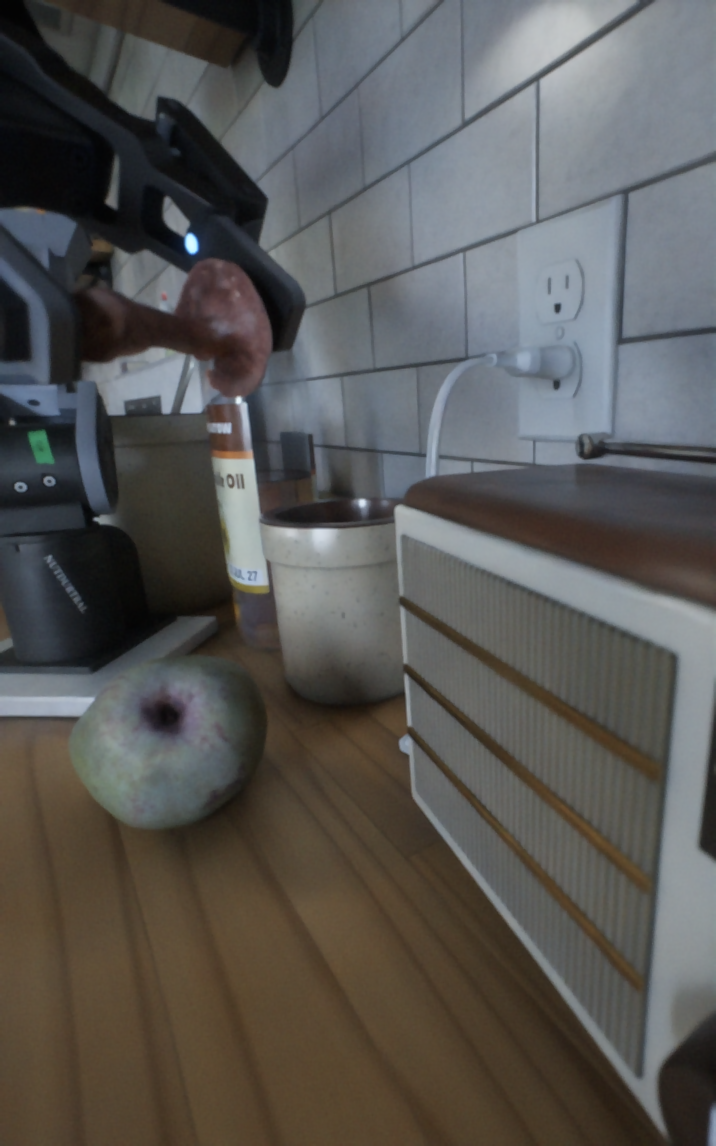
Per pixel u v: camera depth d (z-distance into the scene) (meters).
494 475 0.203
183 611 0.504
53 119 0.160
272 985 0.178
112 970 0.185
